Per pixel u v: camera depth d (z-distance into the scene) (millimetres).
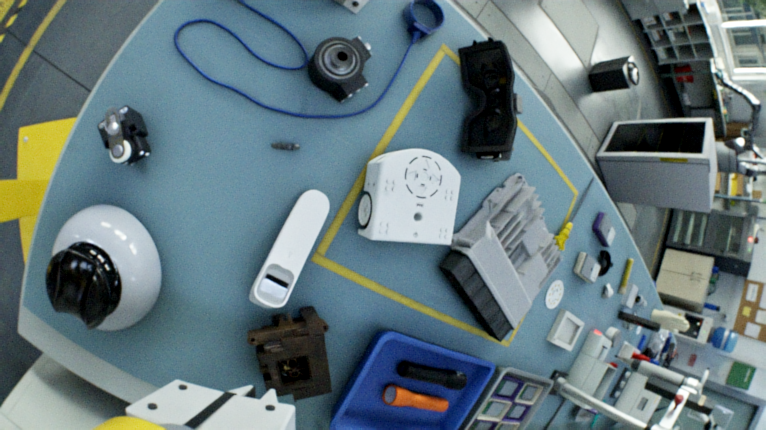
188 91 275
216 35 276
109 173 244
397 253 417
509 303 475
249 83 305
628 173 1790
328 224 370
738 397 1602
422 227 368
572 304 647
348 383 400
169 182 280
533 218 491
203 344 314
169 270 290
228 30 279
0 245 513
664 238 3072
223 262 318
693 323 2460
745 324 1944
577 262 620
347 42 309
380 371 426
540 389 617
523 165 506
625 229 745
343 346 398
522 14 1492
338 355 397
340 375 402
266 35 303
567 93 1732
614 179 1933
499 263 450
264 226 336
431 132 417
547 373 650
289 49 318
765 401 1238
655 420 2458
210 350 318
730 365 1906
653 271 2981
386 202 344
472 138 427
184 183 288
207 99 286
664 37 2400
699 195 1376
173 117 272
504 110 401
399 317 432
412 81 394
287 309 359
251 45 297
